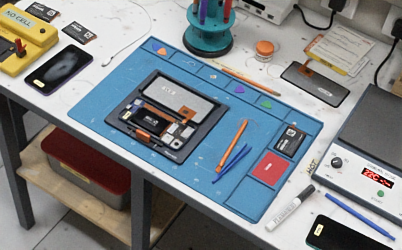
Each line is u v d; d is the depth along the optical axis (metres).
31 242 1.940
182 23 1.476
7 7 1.407
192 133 1.238
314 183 1.204
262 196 1.172
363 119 1.248
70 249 1.935
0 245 1.926
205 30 1.348
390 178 1.173
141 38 1.432
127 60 1.379
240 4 1.516
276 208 1.160
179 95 1.302
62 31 1.426
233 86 1.351
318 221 1.139
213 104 1.293
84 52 1.377
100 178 1.593
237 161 1.217
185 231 2.006
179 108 1.279
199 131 1.253
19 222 1.960
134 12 1.489
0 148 1.664
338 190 1.184
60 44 1.400
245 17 1.507
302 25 1.504
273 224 1.123
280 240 1.117
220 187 1.178
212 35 1.419
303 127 1.290
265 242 1.116
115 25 1.454
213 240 1.992
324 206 1.171
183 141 1.227
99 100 1.297
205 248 1.972
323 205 1.172
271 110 1.314
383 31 1.444
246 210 1.149
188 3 1.526
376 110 1.266
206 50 1.395
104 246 1.950
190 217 2.041
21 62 1.327
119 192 1.570
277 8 1.466
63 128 1.273
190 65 1.381
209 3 1.347
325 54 1.439
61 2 1.493
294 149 1.245
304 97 1.350
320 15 1.533
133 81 1.339
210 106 1.289
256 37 1.464
